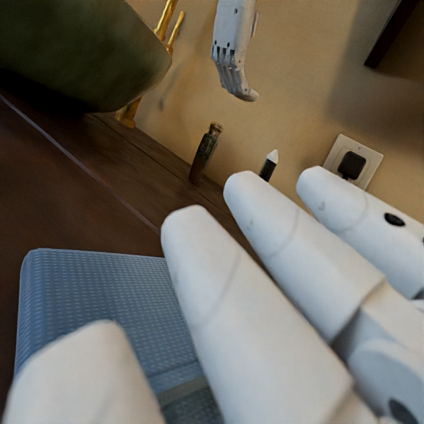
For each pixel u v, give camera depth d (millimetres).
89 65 261
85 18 224
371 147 458
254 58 544
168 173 369
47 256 89
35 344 63
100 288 89
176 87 614
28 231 112
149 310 92
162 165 395
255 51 543
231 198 54
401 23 393
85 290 84
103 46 249
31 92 286
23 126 219
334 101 483
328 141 485
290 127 512
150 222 190
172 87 618
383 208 50
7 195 126
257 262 242
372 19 464
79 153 236
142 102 650
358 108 467
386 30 408
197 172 402
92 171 215
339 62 481
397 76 447
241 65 331
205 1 591
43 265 84
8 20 215
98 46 247
